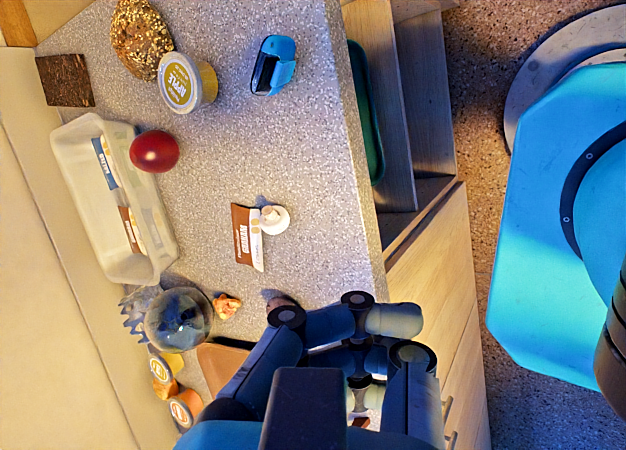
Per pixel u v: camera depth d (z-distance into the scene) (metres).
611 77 0.284
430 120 1.071
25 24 0.716
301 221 0.496
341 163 0.433
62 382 0.760
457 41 1.113
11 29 0.698
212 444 0.081
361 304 0.137
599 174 0.269
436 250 0.830
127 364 0.857
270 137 0.477
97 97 0.659
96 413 0.813
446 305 0.890
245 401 0.098
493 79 1.095
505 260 0.373
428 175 1.128
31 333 0.718
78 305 0.781
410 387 0.120
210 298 0.678
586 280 0.339
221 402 0.097
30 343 0.716
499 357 1.382
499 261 0.376
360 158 0.441
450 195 0.965
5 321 0.685
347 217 0.454
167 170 0.576
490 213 1.227
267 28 0.426
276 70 0.388
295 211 0.496
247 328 0.646
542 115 0.315
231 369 0.715
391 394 0.121
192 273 0.683
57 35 0.662
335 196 0.453
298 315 0.131
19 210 0.707
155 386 0.866
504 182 1.173
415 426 0.107
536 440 1.414
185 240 0.659
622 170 0.240
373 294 0.471
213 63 0.487
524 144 0.330
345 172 0.434
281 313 0.132
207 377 0.744
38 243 0.731
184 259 0.682
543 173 0.329
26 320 0.712
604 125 0.295
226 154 0.531
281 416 0.061
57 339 0.754
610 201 0.247
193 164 0.578
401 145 0.785
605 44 0.904
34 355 0.721
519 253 0.363
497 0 1.028
